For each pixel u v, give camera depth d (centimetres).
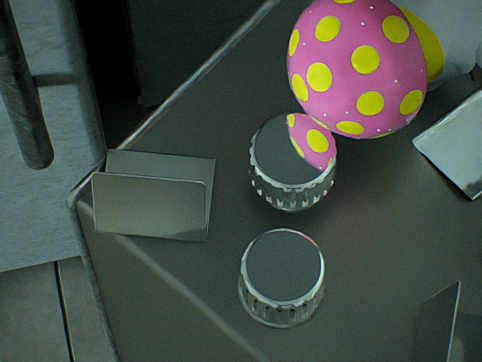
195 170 73.8
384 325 70.4
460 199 73.5
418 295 71.1
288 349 69.9
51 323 126.4
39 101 94.6
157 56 117.2
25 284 128.1
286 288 68.3
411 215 73.1
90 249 79.1
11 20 78.8
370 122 67.4
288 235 69.6
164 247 72.5
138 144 75.2
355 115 67.0
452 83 76.7
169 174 73.8
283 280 68.5
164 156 74.1
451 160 74.2
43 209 114.0
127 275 77.1
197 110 76.1
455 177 73.5
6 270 123.7
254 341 70.1
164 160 74.0
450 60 70.8
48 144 92.8
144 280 75.0
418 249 72.3
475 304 70.9
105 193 70.2
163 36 114.6
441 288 71.3
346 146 75.0
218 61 77.4
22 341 125.7
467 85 76.6
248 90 76.6
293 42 68.4
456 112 75.7
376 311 70.8
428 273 71.6
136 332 86.7
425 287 71.3
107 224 71.9
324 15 67.0
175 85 122.3
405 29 66.4
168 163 73.9
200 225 71.2
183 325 76.0
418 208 73.3
